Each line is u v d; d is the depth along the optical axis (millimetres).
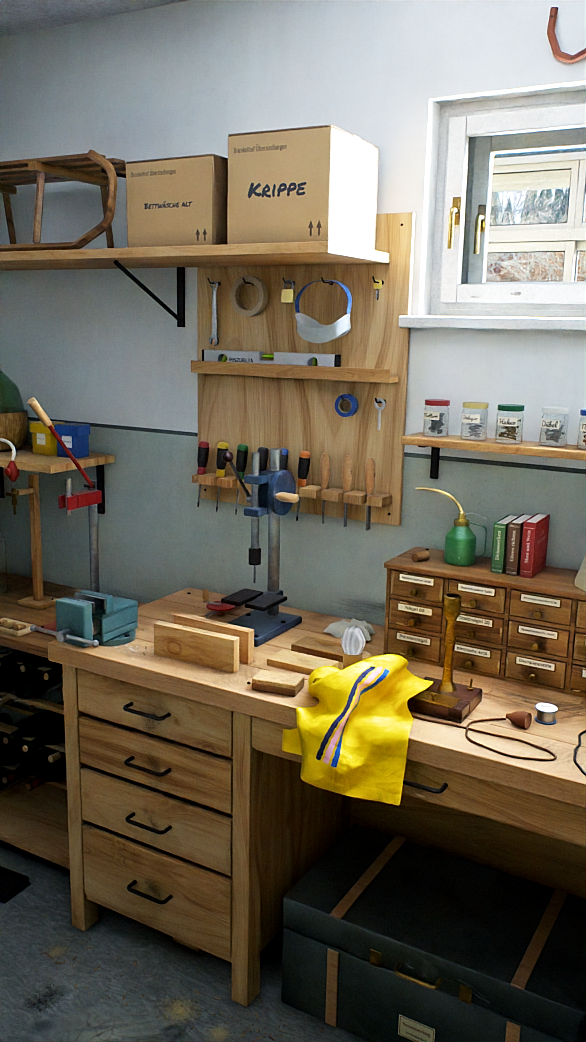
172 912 2320
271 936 2342
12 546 3246
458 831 2478
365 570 2526
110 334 2846
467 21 2129
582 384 2141
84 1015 2208
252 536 2387
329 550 2574
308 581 2629
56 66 2769
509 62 2097
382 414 2397
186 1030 2168
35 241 2476
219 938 2251
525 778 1724
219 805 2173
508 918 2142
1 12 2626
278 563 2491
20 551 3229
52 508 3110
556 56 2029
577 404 2155
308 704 1989
